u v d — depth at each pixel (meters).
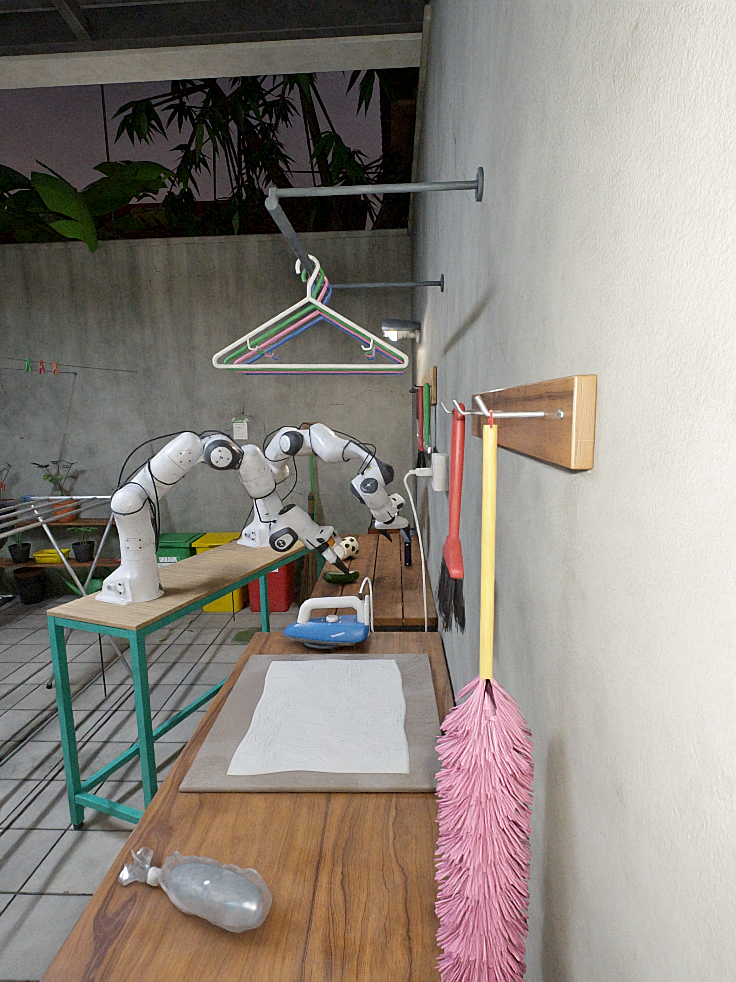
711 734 0.225
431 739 1.063
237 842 0.831
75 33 1.754
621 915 0.320
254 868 0.783
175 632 3.553
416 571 2.225
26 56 1.859
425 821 0.864
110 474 4.183
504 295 0.630
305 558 3.948
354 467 4.083
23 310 4.026
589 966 0.376
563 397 0.364
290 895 0.738
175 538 3.926
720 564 0.217
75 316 4.014
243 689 1.270
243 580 2.112
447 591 0.725
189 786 0.944
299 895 0.737
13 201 4.363
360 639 1.469
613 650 0.326
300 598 3.908
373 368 1.204
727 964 0.216
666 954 0.266
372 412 4.014
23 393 4.120
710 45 0.219
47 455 4.185
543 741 0.487
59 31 1.792
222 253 3.895
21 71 1.918
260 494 1.922
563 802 0.430
